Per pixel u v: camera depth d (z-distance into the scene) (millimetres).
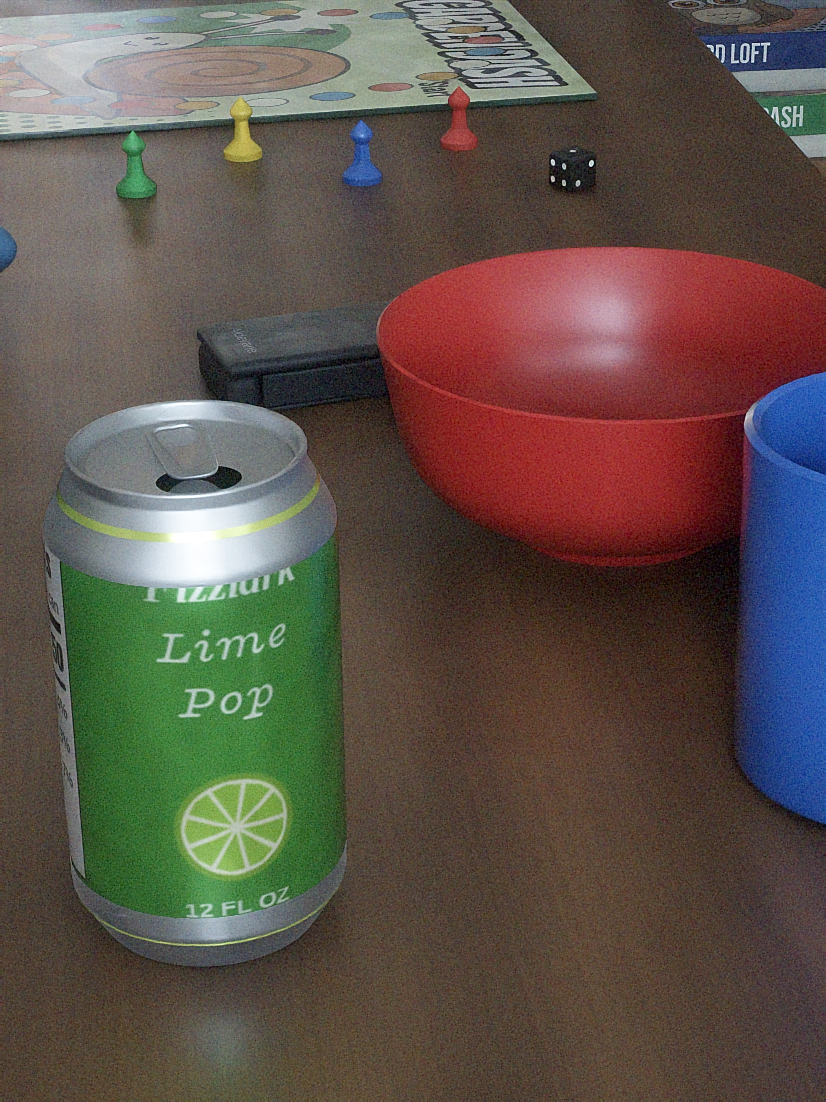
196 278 1022
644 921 611
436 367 831
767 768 651
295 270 1030
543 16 1393
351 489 837
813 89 2364
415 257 1042
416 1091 554
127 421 586
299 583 558
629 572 780
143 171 1119
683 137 1187
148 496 543
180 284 1016
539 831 648
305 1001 584
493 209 1096
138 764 566
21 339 964
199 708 558
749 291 837
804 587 620
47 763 681
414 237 1064
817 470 674
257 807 573
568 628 747
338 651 583
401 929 609
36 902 622
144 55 1315
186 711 558
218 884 578
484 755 682
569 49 1331
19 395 914
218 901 580
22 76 1282
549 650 735
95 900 593
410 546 798
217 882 578
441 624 750
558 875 629
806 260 1032
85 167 1157
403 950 601
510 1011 579
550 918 612
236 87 1259
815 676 628
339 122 1217
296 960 598
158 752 563
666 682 717
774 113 2349
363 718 701
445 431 748
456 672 724
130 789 570
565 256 851
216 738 562
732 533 756
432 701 709
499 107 1236
